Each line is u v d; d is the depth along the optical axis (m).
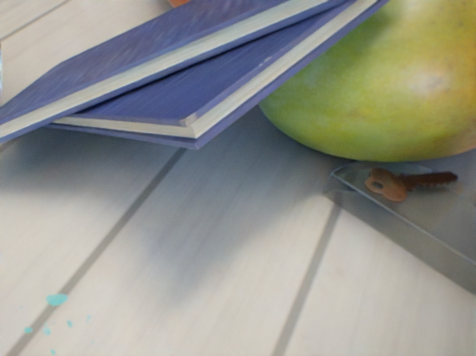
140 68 0.195
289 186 0.266
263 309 0.210
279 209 0.253
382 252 0.234
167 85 0.183
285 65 0.159
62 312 0.207
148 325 0.204
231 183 0.267
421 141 0.220
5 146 0.287
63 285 0.217
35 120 0.221
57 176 0.269
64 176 0.269
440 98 0.202
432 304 0.213
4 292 0.214
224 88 0.146
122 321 0.205
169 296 0.214
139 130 0.177
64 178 0.268
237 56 0.171
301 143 0.273
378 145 0.229
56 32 0.391
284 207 0.254
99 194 0.259
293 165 0.278
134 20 0.409
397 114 0.210
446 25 0.194
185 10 0.261
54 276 0.221
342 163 0.280
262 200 0.258
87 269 0.224
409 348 0.198
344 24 0.170
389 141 0.224
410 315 0.209
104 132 0.203
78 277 0.220
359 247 0.236
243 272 0.224
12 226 0.242
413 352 0.197
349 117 0.221
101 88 0.204
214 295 0.215
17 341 0.197
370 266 0.227
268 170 0.275
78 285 0.217
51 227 0.242
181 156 0.283
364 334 0.202
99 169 0.273
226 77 0.155
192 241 0.237
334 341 0.200
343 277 0.223
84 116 0.212
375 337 0.201
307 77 0.224
